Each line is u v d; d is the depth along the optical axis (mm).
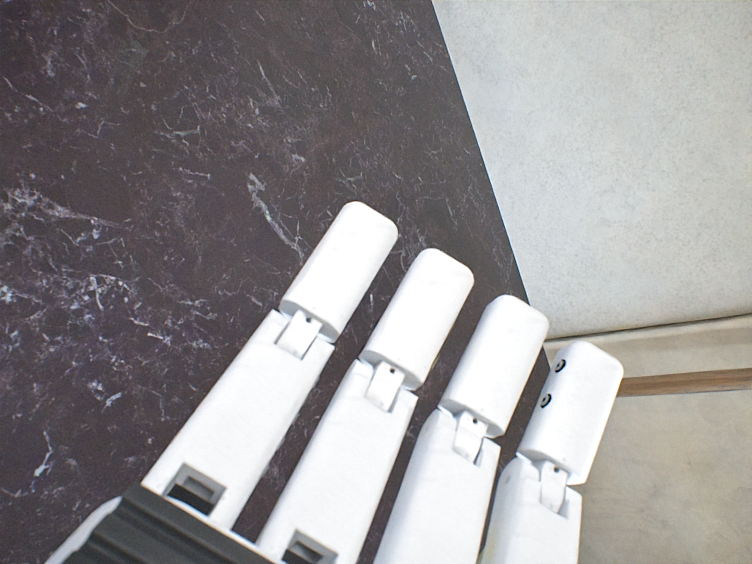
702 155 690
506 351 136
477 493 118
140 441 321
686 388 745
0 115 296
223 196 388
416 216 541
